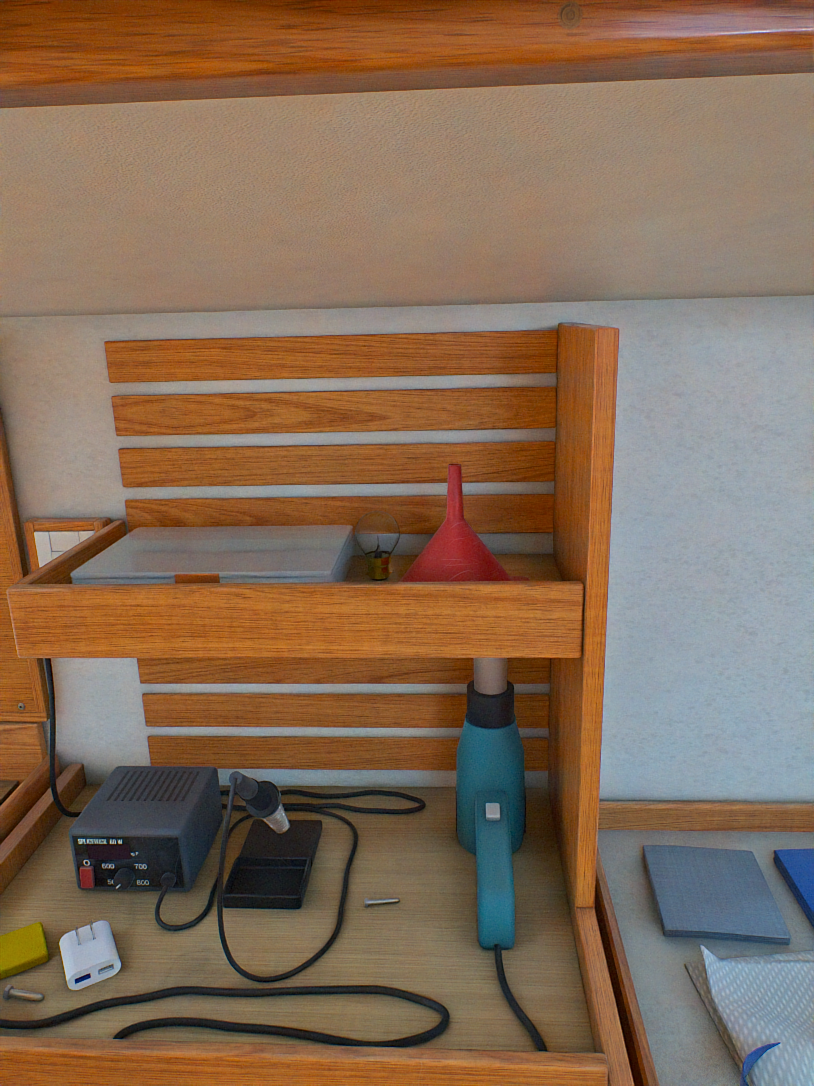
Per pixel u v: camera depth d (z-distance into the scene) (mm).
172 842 788
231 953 734
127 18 314
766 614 899
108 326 851
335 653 686
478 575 743
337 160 430
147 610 684
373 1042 634
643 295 792
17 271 658
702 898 831
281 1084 587
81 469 897
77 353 861
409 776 982
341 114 374
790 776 953
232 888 811
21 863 857
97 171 440
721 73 338
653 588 898
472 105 367
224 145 408
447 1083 578
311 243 589
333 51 313
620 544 886
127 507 899
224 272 672
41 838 898
